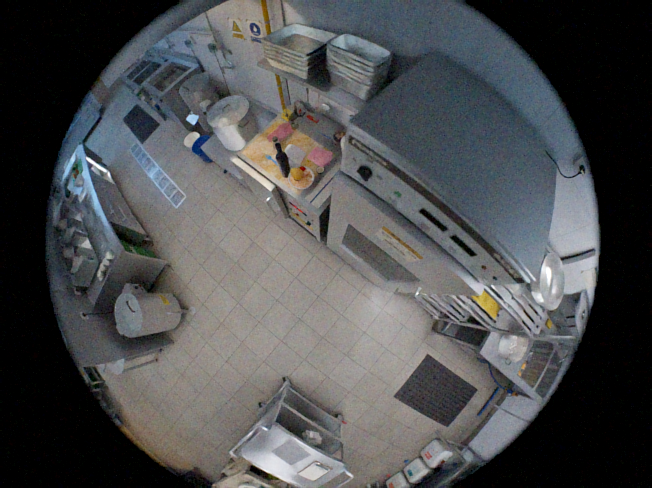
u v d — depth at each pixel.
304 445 1.137
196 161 2.522
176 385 1.934
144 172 2.512
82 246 1.139
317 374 2.011
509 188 0.495
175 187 2.444
